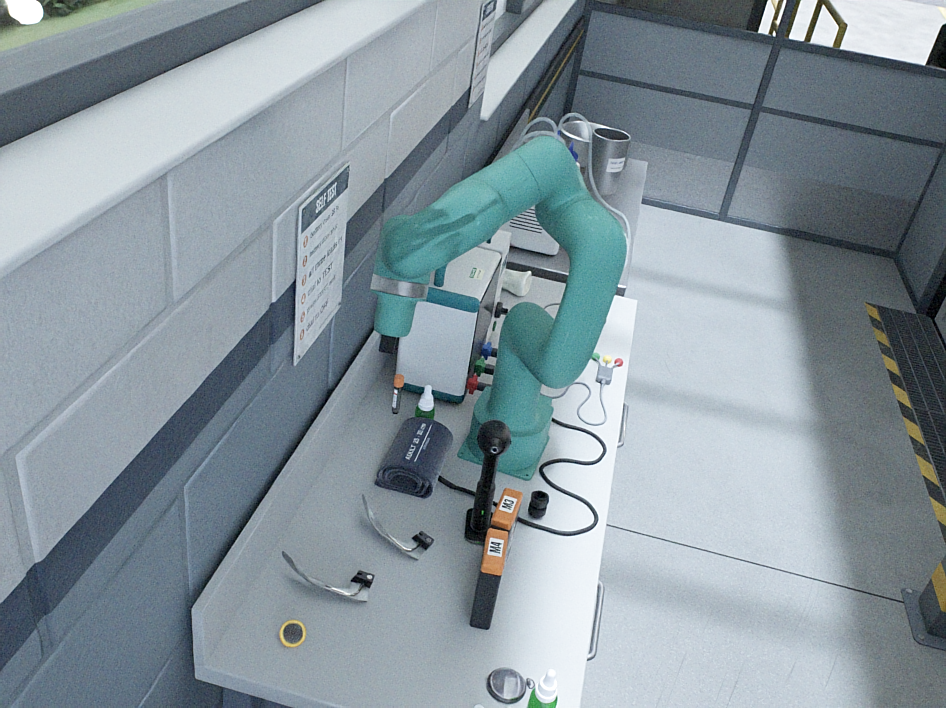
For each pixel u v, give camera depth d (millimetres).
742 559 2572
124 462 787
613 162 2466
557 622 1187
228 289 921
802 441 3124
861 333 3893
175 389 853
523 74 2775
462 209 1101
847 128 4389
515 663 1121
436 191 1872
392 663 1094
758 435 3116
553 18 3279
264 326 1052
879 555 2674
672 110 4535
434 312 1471
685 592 2429
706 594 2434
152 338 783
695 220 4725
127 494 807
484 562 1099
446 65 1677
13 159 658
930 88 4220
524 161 1159
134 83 835
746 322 3823
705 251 4399
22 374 611
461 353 1502
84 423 705
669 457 2933
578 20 4225
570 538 1326
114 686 881
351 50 1064
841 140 4430
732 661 2251
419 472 1327
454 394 1549
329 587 1159
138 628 904
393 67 1328
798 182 4581
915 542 2749
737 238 4600
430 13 1466
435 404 1561
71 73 739
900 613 2481
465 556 1264
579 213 1178
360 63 1171
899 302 4223
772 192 4637
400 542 1255
